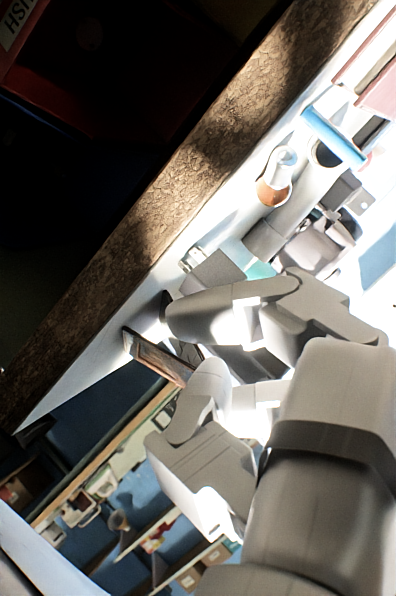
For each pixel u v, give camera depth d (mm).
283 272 546
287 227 469
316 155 420
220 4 520
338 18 260
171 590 3757
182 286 361
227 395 231
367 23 264
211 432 202
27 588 281
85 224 618
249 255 628
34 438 3581
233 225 408
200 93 546
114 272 329
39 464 3850
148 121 572
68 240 569
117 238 324
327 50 265
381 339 187
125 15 512
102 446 2894
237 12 517
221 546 3328
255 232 476
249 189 353
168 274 366
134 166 587
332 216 546
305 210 456
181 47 543
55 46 472
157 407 2876
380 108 361
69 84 495
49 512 3062
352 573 139
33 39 444
